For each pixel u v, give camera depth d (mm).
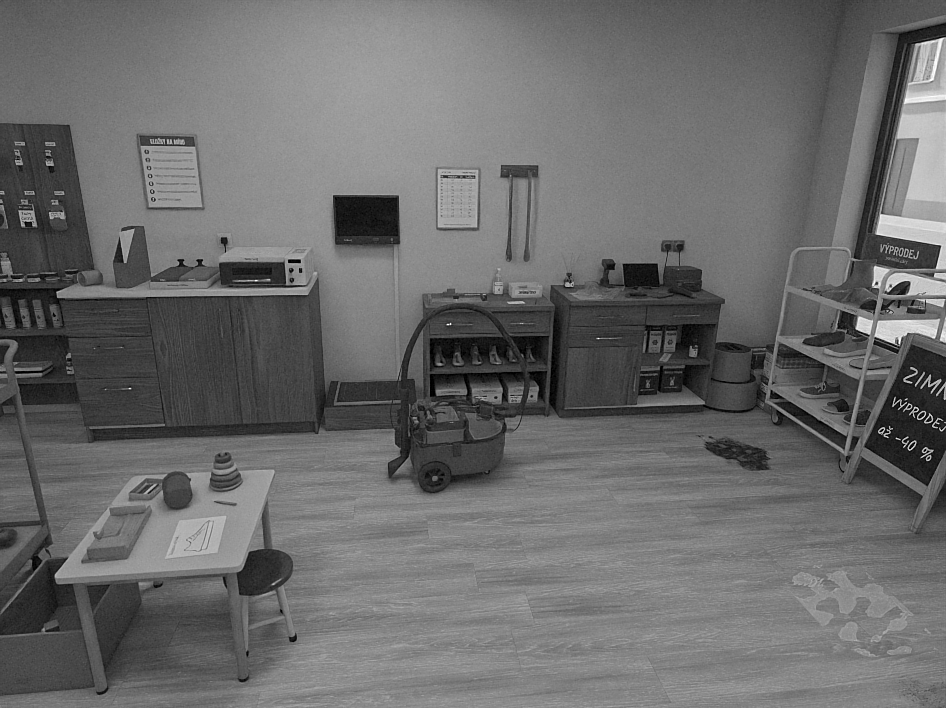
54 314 3696
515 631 2246
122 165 3648
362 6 3558
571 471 3390
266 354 3569
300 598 2392
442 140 3838
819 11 3895
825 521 2964
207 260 3874
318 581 2488
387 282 4063
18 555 2274
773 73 3975
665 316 3881
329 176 3816
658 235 4206
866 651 2184
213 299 3436
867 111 3805
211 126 3646
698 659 2136
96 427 3589
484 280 4144
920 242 3299
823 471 3439
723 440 3794
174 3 3434
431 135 3820
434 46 3670
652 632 2253
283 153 3742
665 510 3032
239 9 3483
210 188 3748
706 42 3864
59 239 3704
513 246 4099
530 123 3875
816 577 2566
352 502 3053
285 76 3616
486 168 3923
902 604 2418
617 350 3909
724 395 4192
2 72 3428
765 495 3183
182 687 1988
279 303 3490
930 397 2935
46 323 3818
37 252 3710
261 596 2251
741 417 4136
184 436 3707
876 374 3246
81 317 3374
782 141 4119
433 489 3137
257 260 3452
